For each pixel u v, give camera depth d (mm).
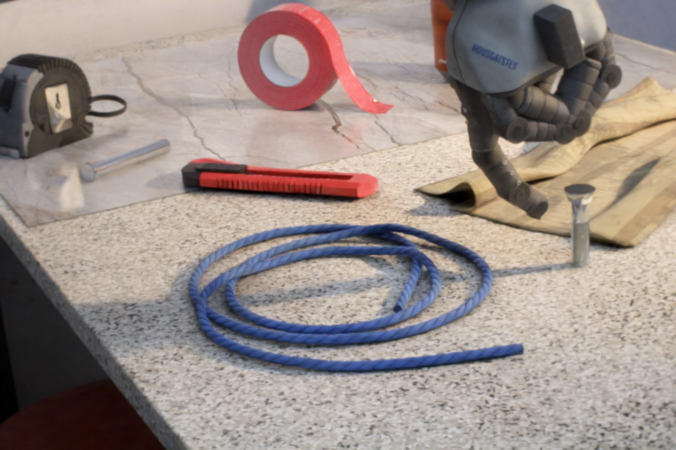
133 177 1127
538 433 700
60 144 1219
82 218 1048
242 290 899
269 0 1687
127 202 1071
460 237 959
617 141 1129
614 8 1916
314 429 721
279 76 1286
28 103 1184
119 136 1239
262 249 963
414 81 1343
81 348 1710
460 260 921
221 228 1007
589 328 810
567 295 856
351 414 734
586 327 812
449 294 870
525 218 980
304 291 891
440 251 938
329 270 920
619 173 1057
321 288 893
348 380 771
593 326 812
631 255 908
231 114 1279
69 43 1592
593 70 819
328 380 772
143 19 1623
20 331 1668
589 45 807
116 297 902
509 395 741
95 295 907
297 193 1061
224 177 1076
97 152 1199
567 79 821
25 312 1663
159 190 1092
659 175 1000
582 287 866
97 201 1078
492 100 800
